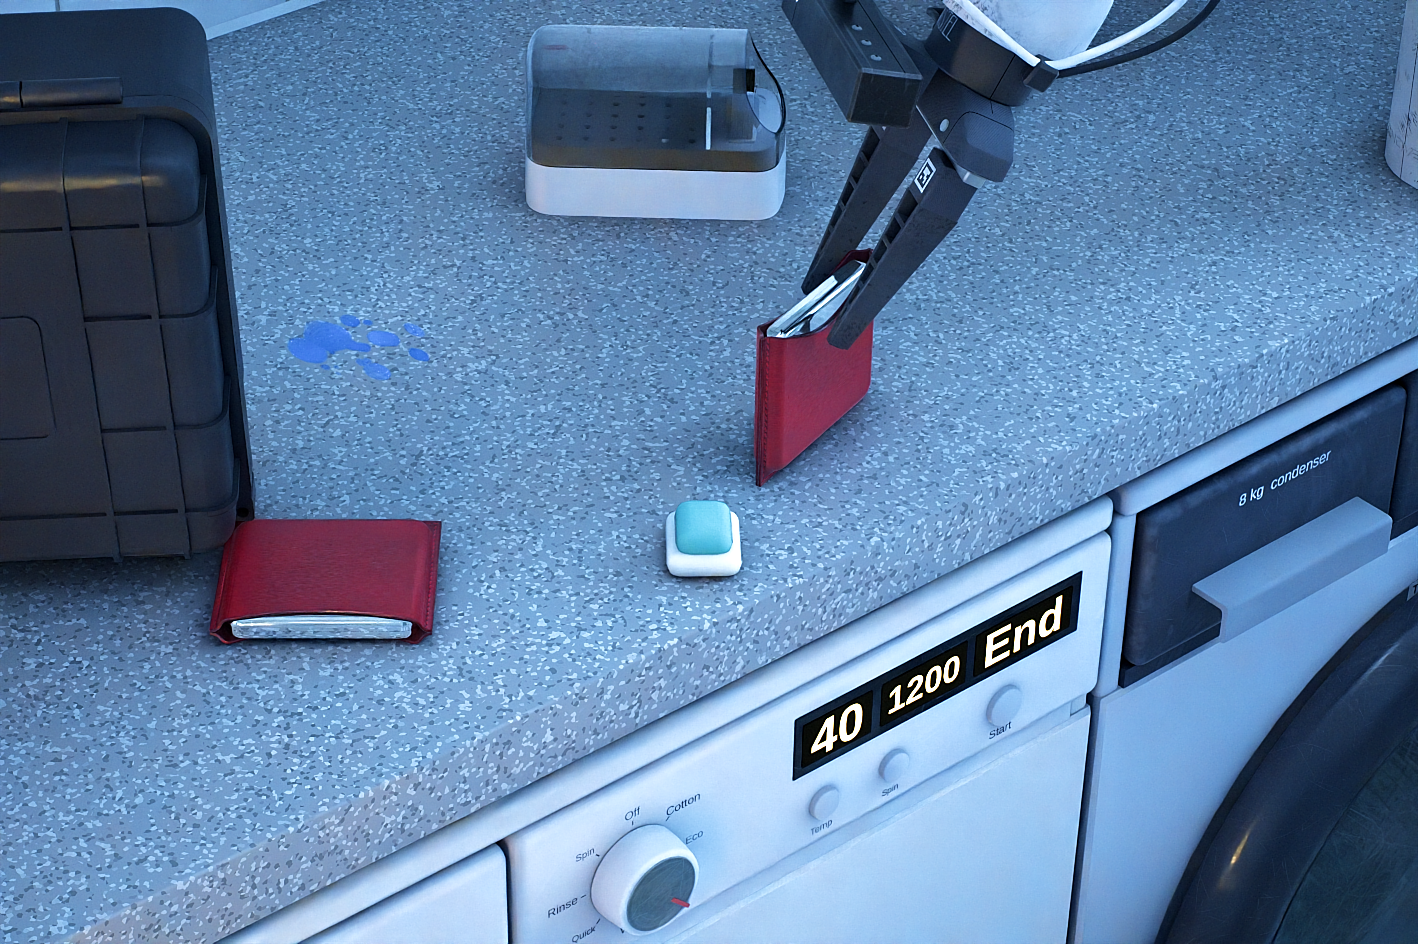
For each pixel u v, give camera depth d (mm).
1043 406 1576
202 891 1299
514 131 1794
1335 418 1729
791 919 1610
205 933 1312
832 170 1763
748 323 1634
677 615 1436
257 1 1896
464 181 1748
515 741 1382
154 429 1382
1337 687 1828
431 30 1892
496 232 1705
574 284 1663
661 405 1573
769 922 1599
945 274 1675
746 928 1588
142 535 1422
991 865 1707
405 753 1356
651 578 1458
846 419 1565
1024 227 1715
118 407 1375
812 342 1499
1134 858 1801
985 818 1682
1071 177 1760
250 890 1318
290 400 1573
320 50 1870
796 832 1571
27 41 1364
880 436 1553
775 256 1688
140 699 1383
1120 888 1806
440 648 1415
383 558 1442
